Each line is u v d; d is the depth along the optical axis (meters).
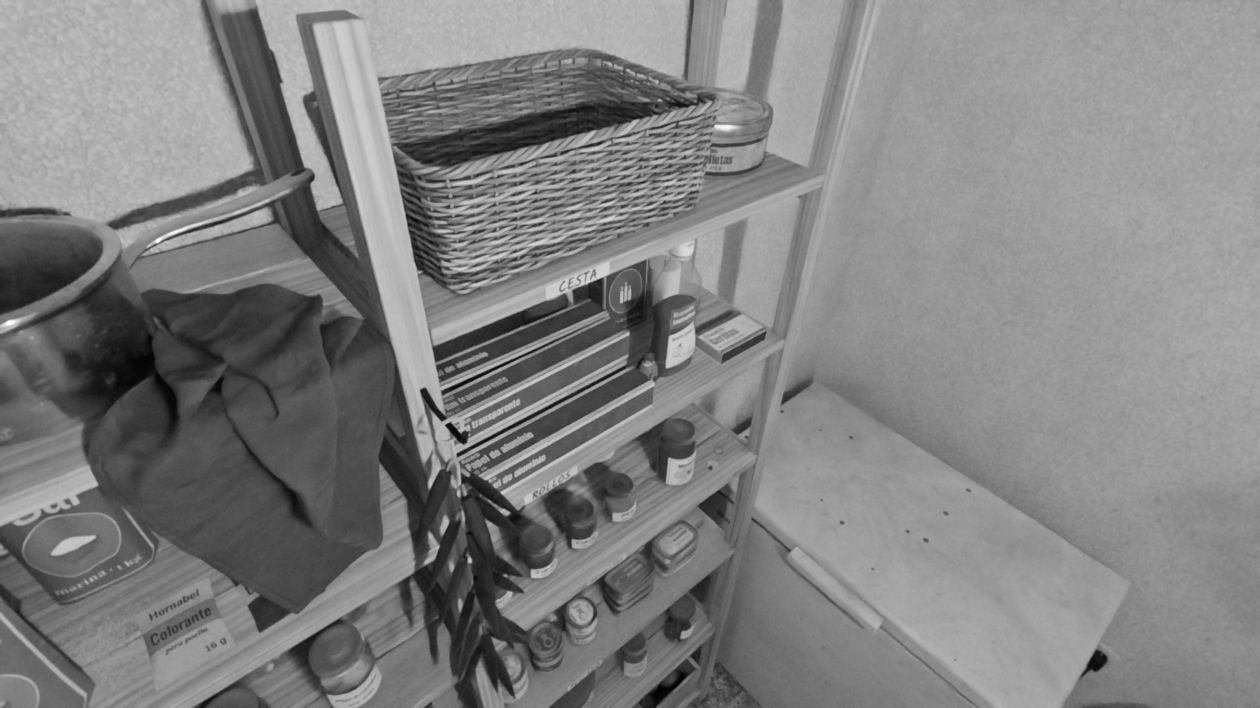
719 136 0.840
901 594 1.407
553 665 1.234
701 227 0.782
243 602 0.685
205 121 0.652
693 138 0.719
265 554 0.593
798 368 2.013
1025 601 1.408
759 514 1.578
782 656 1.767
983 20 1.359
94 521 0.648
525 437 0.825
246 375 0.505
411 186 0.567
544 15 0.842
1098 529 1.605
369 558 0.734
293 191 0.598
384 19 0.716
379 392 0.584
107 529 0.661
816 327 1.947
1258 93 1.093
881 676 1.471
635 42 0.963
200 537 0.534
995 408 1.688
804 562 1.481
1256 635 1.426
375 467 0.629
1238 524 1.368
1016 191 1.442
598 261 0.695
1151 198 1.261
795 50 1.223
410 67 0.761
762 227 1.459
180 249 0.674
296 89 0.692
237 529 0.555
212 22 0.616
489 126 0.812
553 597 1.029
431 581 0.693
